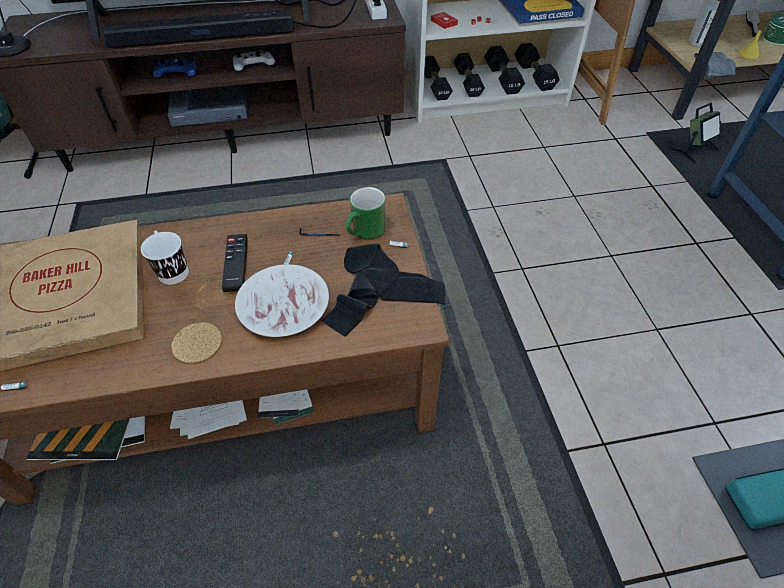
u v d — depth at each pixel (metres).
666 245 1.923
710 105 2.182
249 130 2.378
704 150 2.273
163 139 2.336
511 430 1.469
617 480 1.387
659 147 2.287
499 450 1.432
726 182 2.140
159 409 1.159
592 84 2.375
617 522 1.321
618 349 1.643
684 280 1.818
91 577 1.241
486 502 1.346
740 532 1.298
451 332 1.677
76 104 1.951
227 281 1.220
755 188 2.116
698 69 2.244
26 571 1.248
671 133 2.352
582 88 2.595
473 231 1.959
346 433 1.465
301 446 1.441
